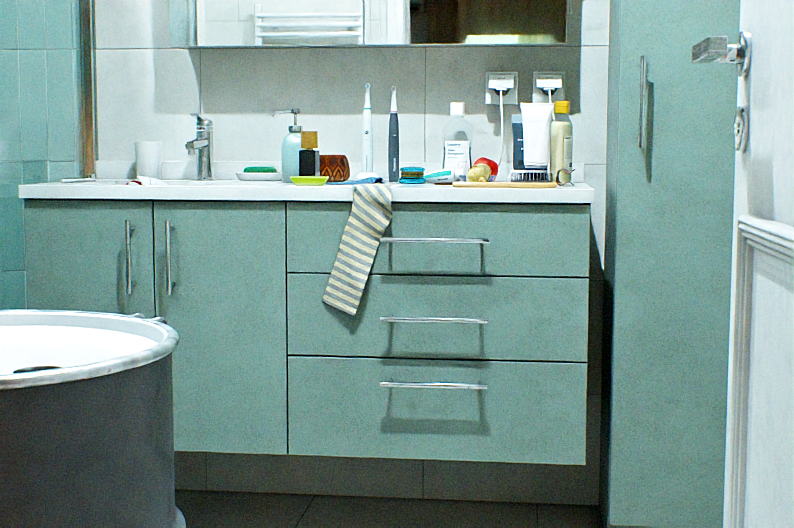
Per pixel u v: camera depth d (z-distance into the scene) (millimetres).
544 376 2539
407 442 2590
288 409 2615
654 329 2570
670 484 2602
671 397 2581
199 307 2614
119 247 2621
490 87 2850
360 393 2591
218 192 2569
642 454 2602
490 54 2944
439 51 2958
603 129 2931
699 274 2546
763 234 1115
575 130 2939
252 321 2603
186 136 3058
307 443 2618
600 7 2900
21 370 1164
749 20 1294
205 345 2622
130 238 2576
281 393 2612
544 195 2486
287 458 3117
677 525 2609
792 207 1067
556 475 3036
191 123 3052
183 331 2624
